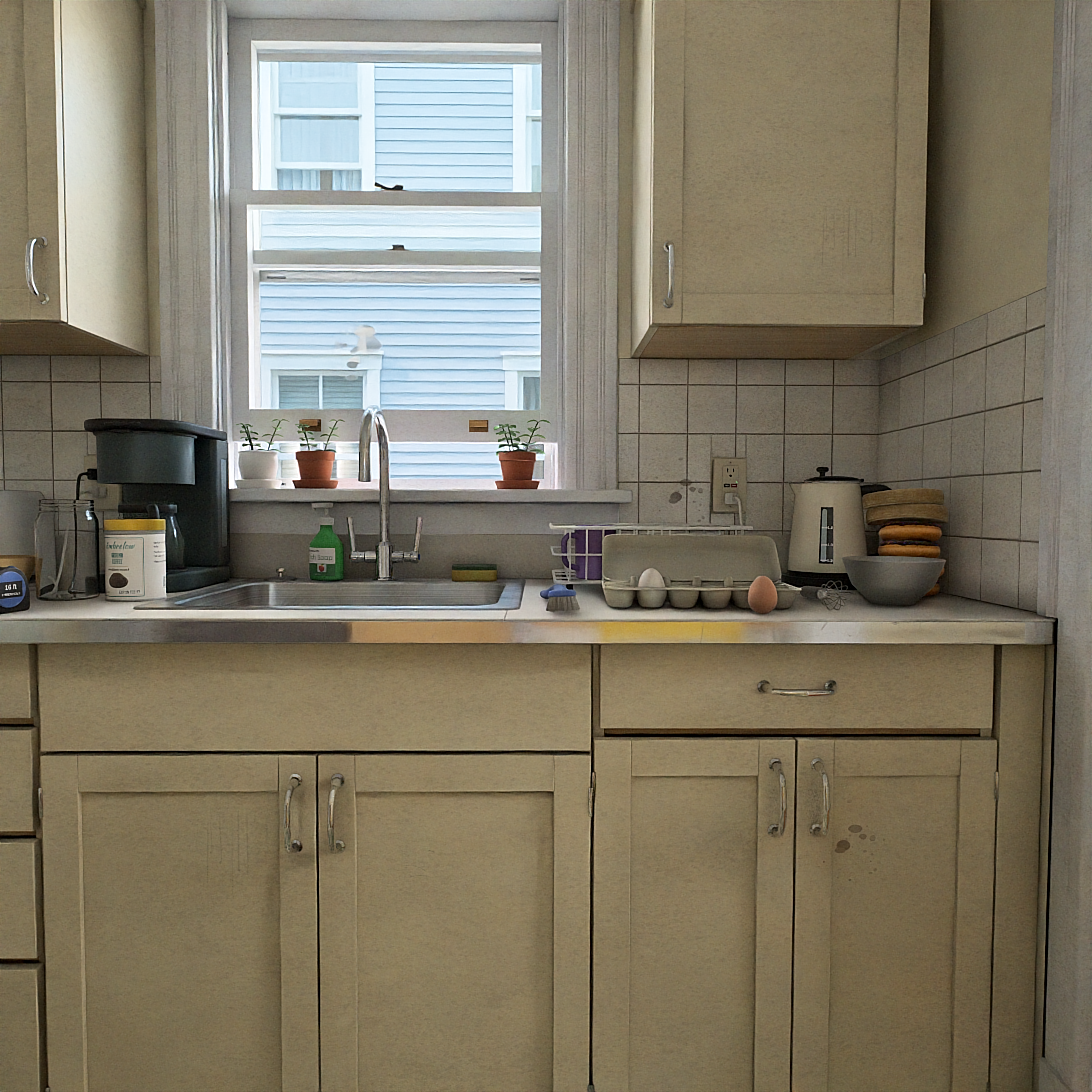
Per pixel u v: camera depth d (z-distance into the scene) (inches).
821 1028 47.44
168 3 66.97
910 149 56.43
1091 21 42.10
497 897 47.20
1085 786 42.40
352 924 46.84
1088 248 42.07
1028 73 48.67
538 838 47.08
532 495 67.11
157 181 68.33
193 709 46.22
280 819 46.53
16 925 46.61
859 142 56.68
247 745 46.34
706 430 69.56
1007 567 50.34
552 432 71.41
